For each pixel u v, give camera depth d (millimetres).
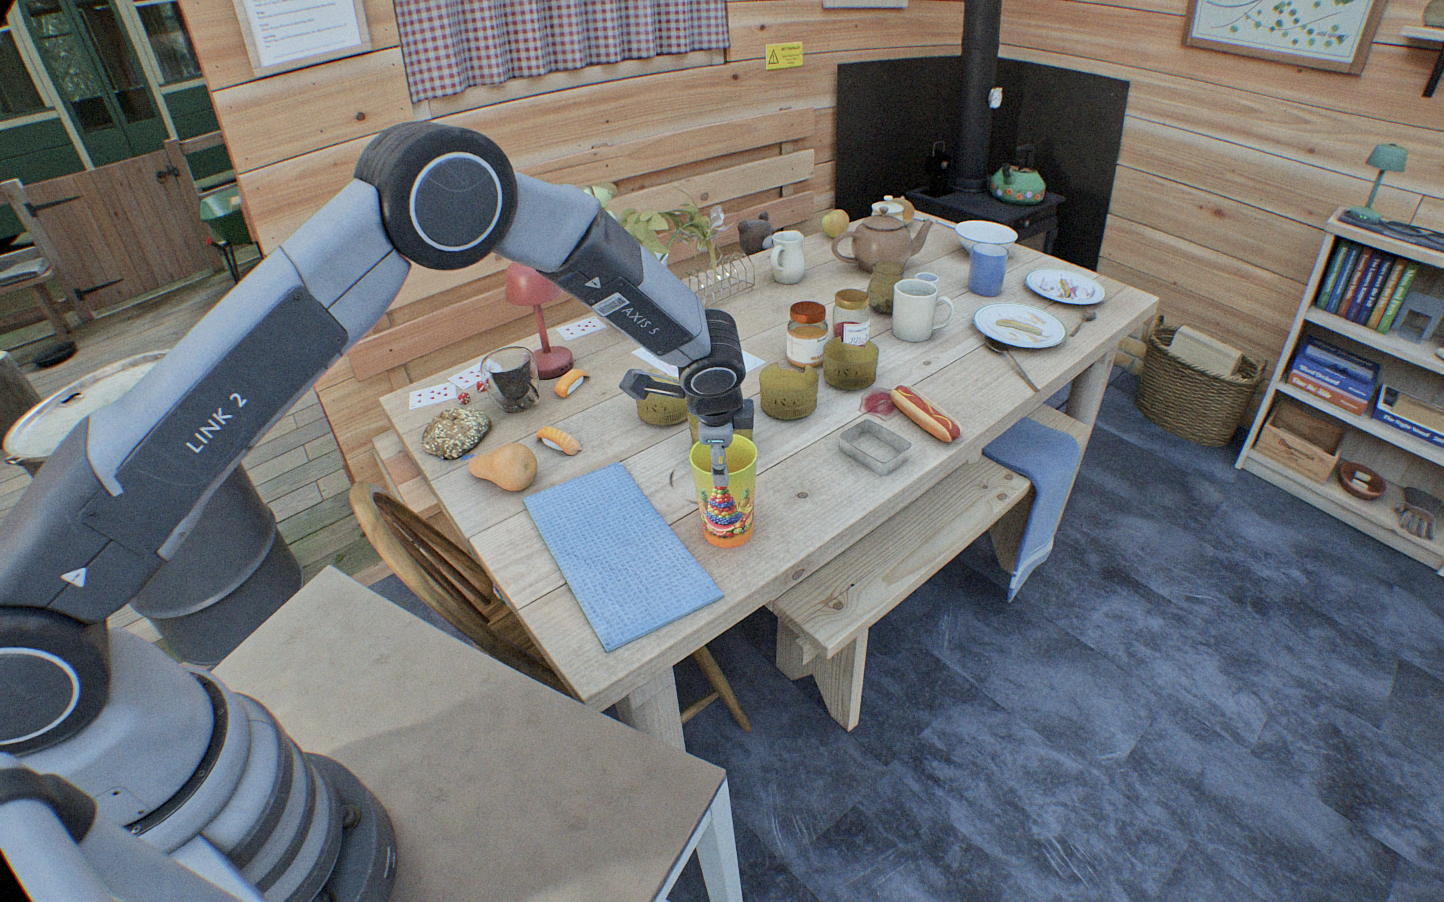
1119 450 2178
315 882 414
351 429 1567
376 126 1295
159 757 321
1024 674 1516
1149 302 1413
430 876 495
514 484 934
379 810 516
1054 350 1240
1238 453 2132
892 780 1330
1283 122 1723
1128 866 1114
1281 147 1760
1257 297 2026
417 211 334
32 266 3214
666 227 1270
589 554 851
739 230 1900
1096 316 1354
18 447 1173
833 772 1354
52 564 261
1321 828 1102
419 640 705
